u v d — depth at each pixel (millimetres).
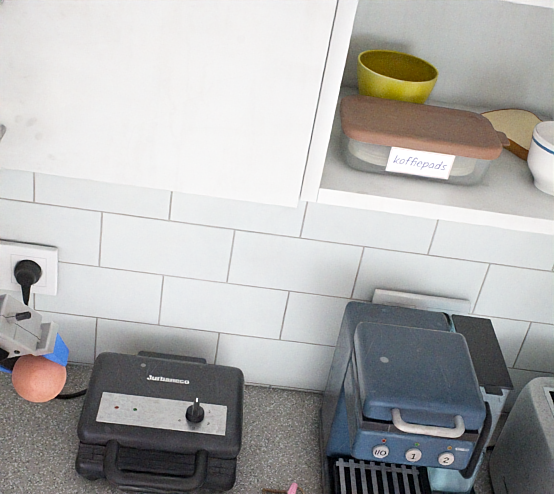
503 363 1198
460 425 1040
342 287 1348
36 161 856
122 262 1321
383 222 1282
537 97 1153
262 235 1294
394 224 1284
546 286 1348
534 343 1412
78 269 1328
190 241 1300
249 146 847
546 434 1187
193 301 1363
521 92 1149
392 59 1082
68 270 1329
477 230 1291
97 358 1293
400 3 1082
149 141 844
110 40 787
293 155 853
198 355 1424
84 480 1234
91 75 806
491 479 1340
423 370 1101
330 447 1282
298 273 1333
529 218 918
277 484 1285
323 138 865
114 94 817
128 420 1189
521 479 1226
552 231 927
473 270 1331
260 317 1381
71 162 857
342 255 1315
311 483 1297
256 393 1442
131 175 865
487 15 1091
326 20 778
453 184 953
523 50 1117
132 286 1346
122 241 1300
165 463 1209
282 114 829
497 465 1323
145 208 1268
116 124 834
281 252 1312
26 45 790
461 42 1110
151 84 811
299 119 832
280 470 1309
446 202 915
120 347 1414
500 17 1092
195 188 873
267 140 844
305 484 1293
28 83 810
